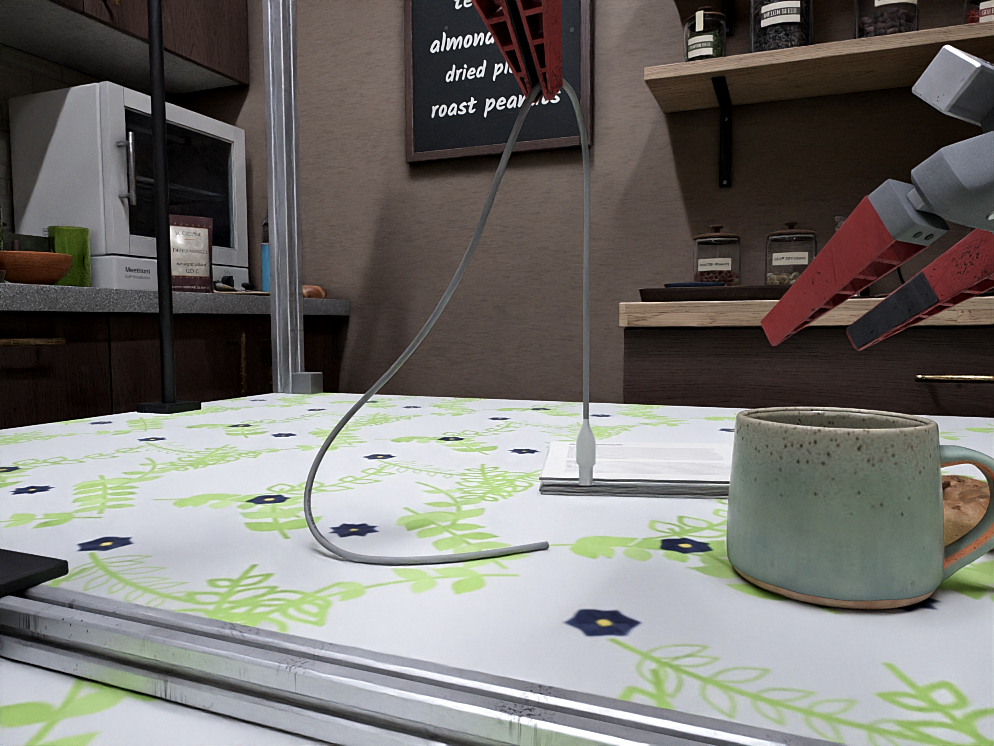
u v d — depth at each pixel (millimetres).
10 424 1100
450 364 1792
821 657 257
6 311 1104
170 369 1003
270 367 1598
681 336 1176
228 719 219
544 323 1696
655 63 1566
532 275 1699
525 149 1652
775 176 1493
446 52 1717
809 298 411
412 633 279
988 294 1266
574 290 1664
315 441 741
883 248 358
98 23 1544
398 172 1810
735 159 1519
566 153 1651
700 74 1316
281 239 1239
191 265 1534
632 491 497
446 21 1712
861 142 1432
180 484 544
